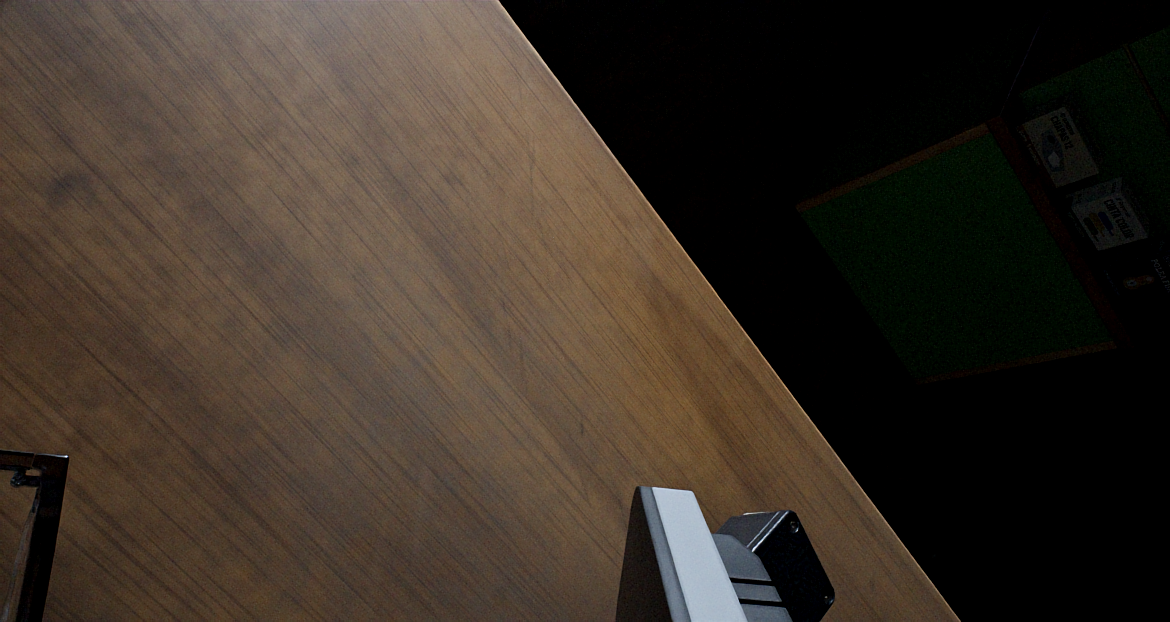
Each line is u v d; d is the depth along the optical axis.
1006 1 3.402
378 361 0.224
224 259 0.205
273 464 0.199
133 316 0.188
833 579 0.325
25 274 0.177
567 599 0.243
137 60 0.204
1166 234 1.576
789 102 2.090
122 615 0.172
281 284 0.212
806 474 0.331
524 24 1.549
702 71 1.881
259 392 0.202
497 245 0.261
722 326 0.321
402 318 0.232
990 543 2.165
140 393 0.185
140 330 0.188
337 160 0.232
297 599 0.195
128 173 0.195
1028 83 1.570
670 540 0.079
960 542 2.070
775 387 0.333
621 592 0.096
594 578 0.251
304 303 0.215
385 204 0.238
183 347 0.193
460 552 0.225
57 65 0.192
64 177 0.186
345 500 0.208
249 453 0.197
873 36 2.505
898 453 1.993
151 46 0.207
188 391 0.191
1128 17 1.515
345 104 0.238
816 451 0.339
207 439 0.191
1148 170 1.520
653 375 0.290
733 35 2.003
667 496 0.090
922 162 1.619
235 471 0.194
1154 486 3.048
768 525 0.269
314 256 0.220
